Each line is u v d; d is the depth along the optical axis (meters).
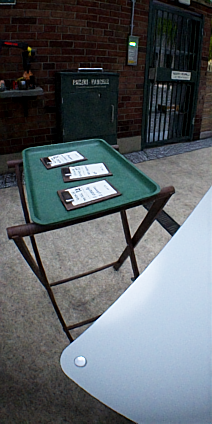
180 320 0.169
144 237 1.395
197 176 2.319
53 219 0.407
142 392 0.094
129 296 0.195
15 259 1.040
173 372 0.114
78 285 0.968
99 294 0.934
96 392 0.089
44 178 0.559
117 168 0.663
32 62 1.855
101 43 2.191
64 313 0.789
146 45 2.504
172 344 0.143
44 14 1.762
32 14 1.697
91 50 2.154
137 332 0.154
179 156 2.834
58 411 0.301
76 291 0.929
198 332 0.154
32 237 0.632
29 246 1.167
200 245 0.277
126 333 0.152
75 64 2.106
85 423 0.276
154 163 2.577
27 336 0.614
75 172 0.601
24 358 0.500
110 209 0.461
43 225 0.398
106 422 0.297
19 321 0.676
